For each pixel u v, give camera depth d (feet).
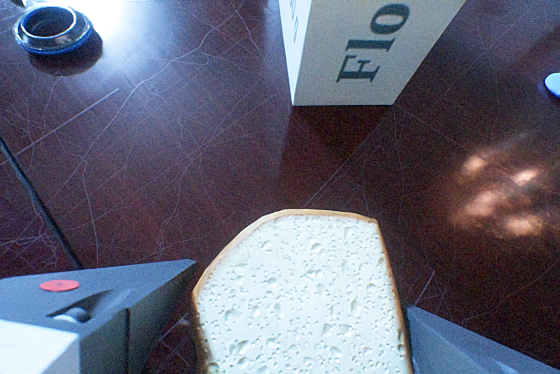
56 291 0.193
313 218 0.336
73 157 0.419
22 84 0.463
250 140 0.464
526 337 0.379
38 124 0.436
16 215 0.377
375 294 0.307
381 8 0.336
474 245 0.427
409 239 0.420
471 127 0.526
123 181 0.412
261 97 0.504
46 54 0.479
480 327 0.378
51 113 0.447
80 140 0.432
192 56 0.528
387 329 0.293
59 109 0.451
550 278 0.418
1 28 0.508
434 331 0.265
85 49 0.508
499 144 0.516
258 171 0.442
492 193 0.470
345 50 0.393
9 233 0.366
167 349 0.331
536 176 0.494
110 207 0.394
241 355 0.272
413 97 0.543
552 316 0.395
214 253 0.383
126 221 0.388
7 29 0.509
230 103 0.491
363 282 0.311
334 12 0.336
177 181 0.421
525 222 0.453
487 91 0.572
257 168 0.444
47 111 0.447
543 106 0.570
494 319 0.385
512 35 0.660
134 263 0.367
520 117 0.550
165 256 0.374
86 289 0.205
